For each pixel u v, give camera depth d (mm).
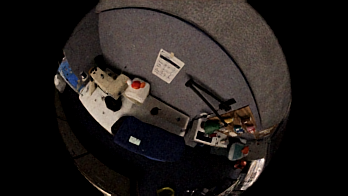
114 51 433
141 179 696
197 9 106
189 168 1169
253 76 180
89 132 654
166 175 932
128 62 500
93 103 444
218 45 230
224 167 1450
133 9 148
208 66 320
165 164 1069
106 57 530
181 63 368
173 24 213
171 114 775
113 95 411
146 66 477
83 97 383
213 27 140
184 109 787
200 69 354
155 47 336
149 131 439
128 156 878
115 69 661
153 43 318
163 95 712
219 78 343
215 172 1264
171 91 610
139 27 247
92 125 760
